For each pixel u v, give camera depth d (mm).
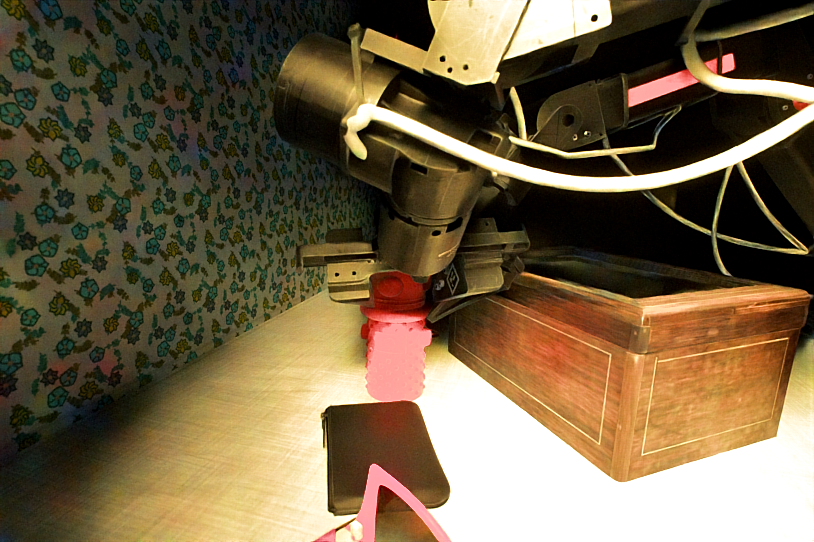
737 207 1648
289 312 749
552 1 177
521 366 432
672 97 453
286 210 738
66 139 377
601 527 287
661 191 2303
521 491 320
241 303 636
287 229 745
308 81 213
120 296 440
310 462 350
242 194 619
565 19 177
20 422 358
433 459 332
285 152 721
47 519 288
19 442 359
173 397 452
